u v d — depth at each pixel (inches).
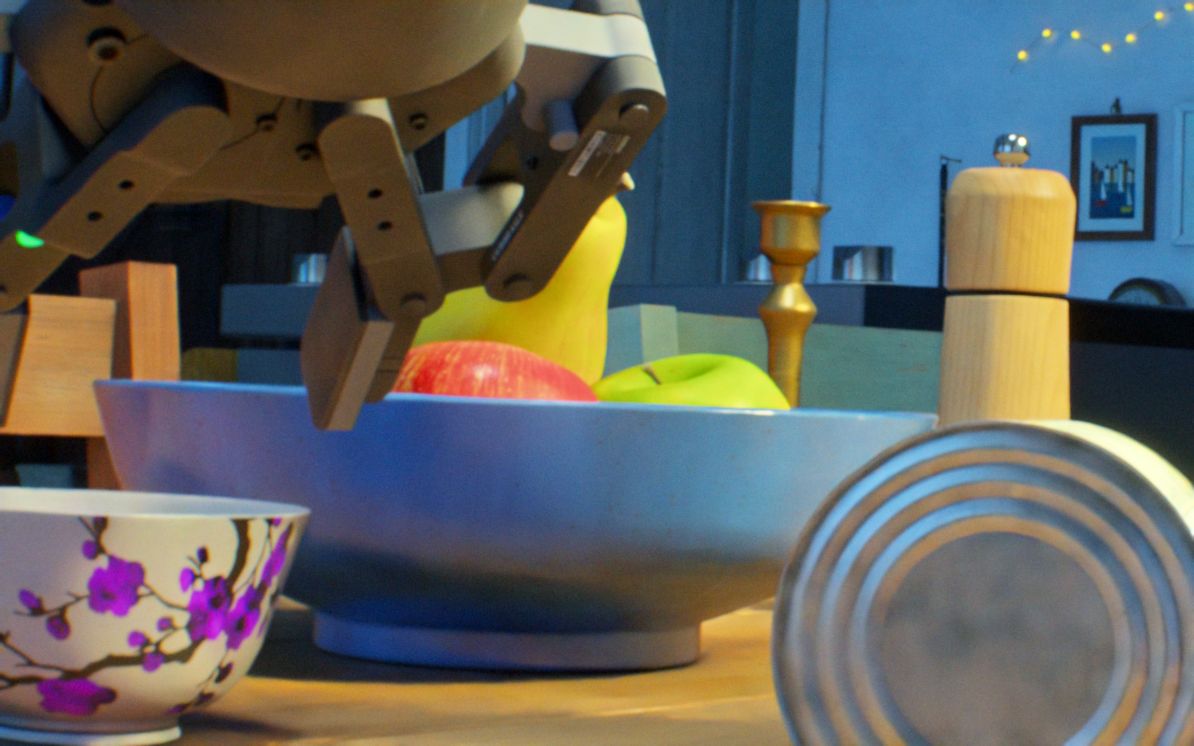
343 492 25.92
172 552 20.07
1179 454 81.05
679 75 268.90
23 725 20.57
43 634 19.83
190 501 23.27
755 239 367.67
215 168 16.59
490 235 18.41
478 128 244.99
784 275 42.97
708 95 273.27
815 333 62.04
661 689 27.33
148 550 19.95
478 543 26.06
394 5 14.39
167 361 44.93
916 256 215.92
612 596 27.33
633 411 25.99
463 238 18.37
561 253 18.35
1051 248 37.90
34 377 43.27
